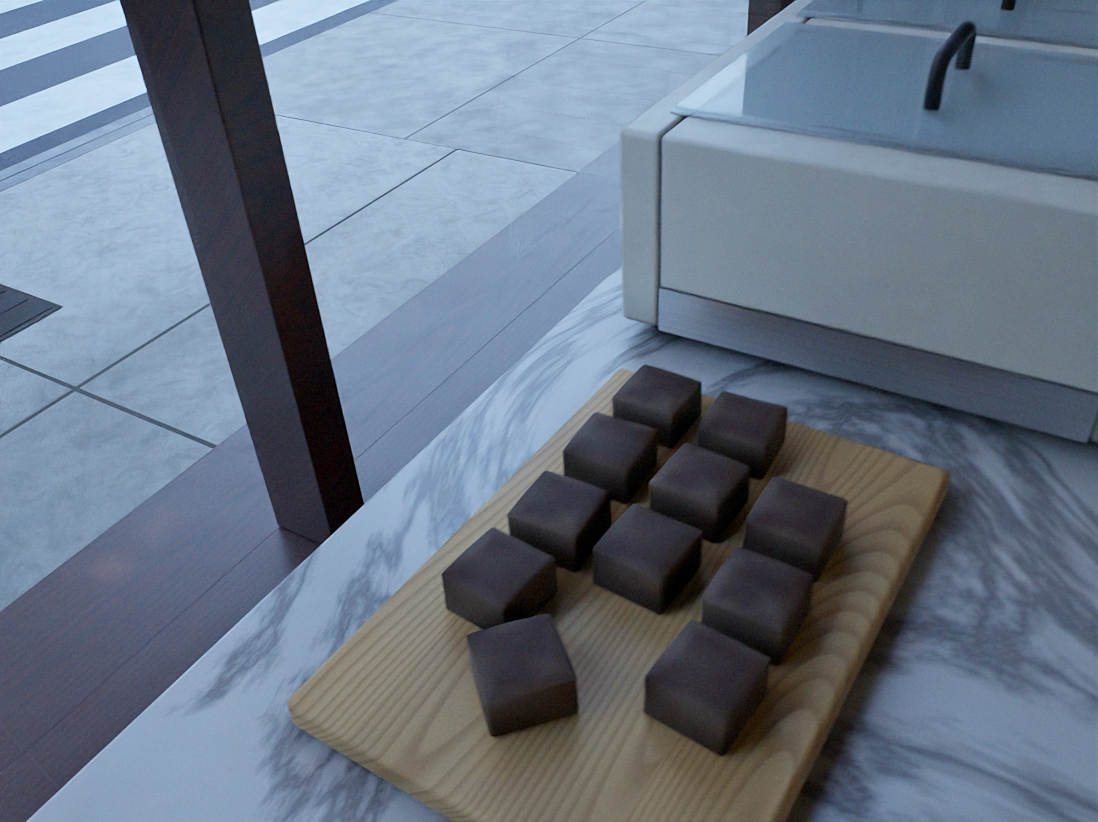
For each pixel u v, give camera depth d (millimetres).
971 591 492
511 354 1081
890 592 473
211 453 1027
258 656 484
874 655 464
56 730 718
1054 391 551
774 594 442
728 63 694
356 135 3419
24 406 2214
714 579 451
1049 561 505
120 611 857
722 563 492
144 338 2423
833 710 422
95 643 829
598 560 473
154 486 1967
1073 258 507
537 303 1165
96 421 2156
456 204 2930
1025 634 468
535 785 400
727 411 550
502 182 3037
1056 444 577
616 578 471
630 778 400
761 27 757
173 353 2360
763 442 527
